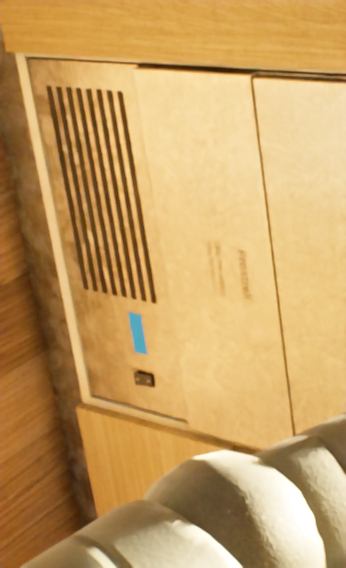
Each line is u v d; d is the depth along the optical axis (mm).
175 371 1976
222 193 1740
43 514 2291
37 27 1828
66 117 1900
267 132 1647
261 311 1783
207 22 1633
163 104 1742
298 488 140
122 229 1919
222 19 1616
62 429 2290
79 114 1880
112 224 1928
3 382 2162
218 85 1668
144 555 128
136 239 1911
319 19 1526
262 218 1713
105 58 1797
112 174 1885
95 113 1859
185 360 1921
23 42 1858
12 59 1983
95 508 2324
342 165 1593
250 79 1633
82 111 1871
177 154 1763
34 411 2232
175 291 1875
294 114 1608
